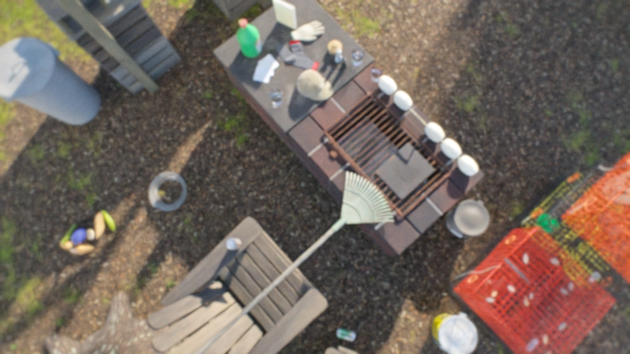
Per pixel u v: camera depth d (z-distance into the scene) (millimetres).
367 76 2549
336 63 2569
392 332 2661
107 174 2939
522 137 2963
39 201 2899
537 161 2919
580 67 3088
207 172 2932
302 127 2476
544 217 2359
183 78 3110
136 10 2467
